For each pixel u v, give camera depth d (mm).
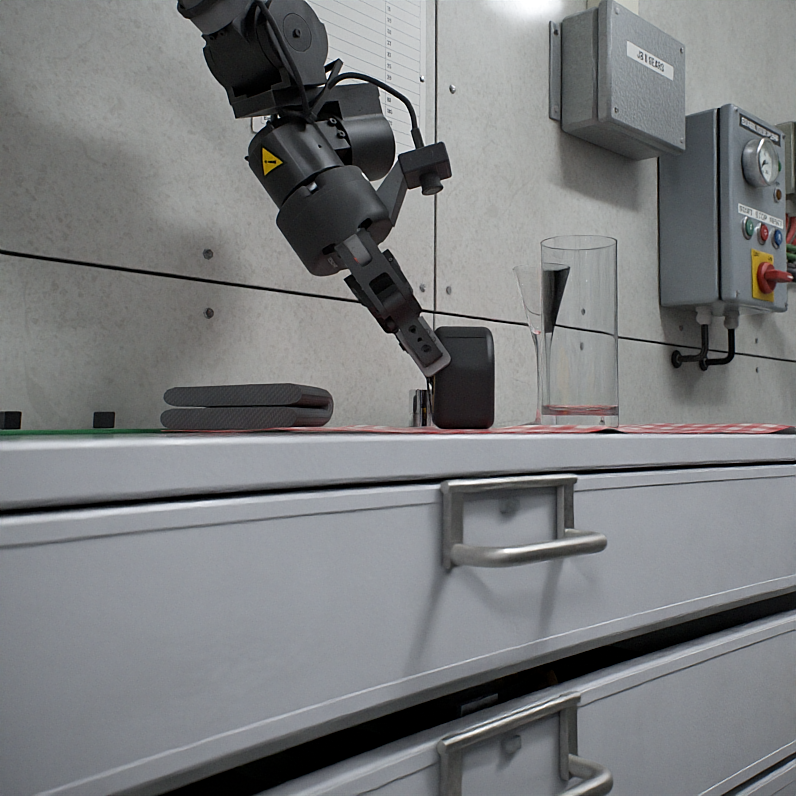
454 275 1020
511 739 475
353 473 408
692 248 1318
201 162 791
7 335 670
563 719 507
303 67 682
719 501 665
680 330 1392
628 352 1282
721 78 1537
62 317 698
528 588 498
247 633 366
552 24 1180
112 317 725
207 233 790
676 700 602
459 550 443
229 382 798
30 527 308
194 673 349
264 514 374
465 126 1049
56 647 314
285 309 846
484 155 1071
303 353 858
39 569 311
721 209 1294
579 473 548
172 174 770
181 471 346
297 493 389
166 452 342
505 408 1074
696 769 613
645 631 615
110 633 327
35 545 310
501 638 479
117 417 723
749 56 1619
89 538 323
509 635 484
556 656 542
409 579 432
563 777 504
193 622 350
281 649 378
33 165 690
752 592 690
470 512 467
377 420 922
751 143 1310
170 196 767
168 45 777
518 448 495
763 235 1339
